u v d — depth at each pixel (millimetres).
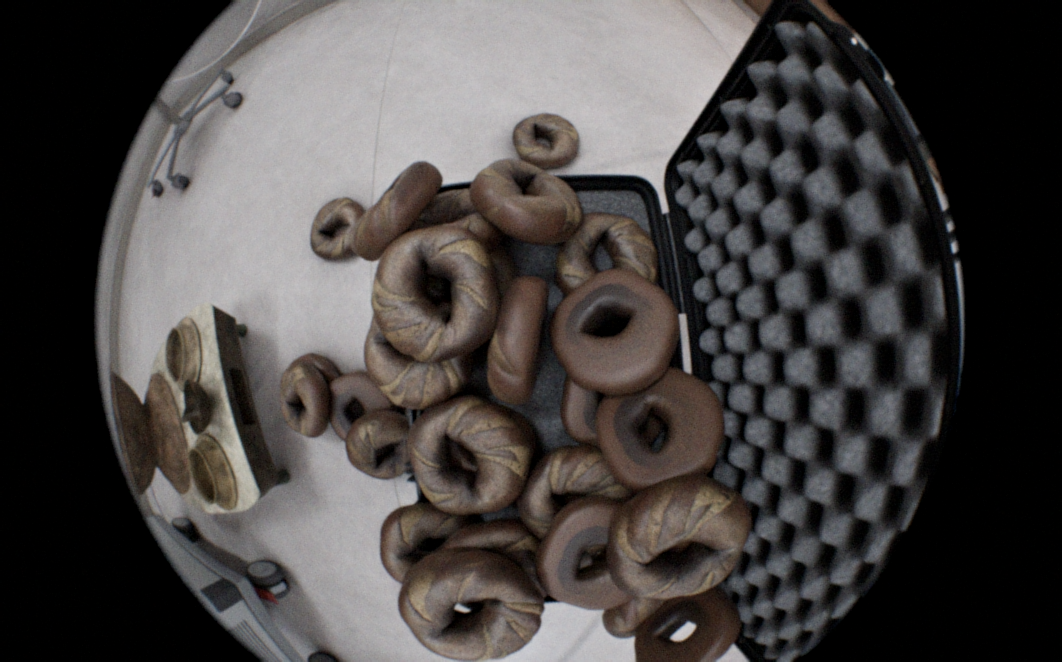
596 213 329
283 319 478
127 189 396
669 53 556
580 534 221
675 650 156
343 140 523
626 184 355
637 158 512
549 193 292
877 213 93
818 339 147
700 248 302
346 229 461
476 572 180
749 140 202
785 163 157
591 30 563
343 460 448
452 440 295
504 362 234
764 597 147
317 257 491
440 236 240
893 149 66
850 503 102
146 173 537
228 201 515
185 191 530
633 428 251
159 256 505
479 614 184
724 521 165
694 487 182
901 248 74
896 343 87
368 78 547
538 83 535
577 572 215
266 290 485
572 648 396
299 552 419
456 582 174
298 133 532
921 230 61
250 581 315
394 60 554
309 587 406
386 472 405
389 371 278
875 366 106
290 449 448
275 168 521
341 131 527
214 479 275
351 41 575
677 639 390
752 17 618
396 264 241
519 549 250
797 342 179
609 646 395
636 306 264
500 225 270
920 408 65
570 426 299
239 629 145
